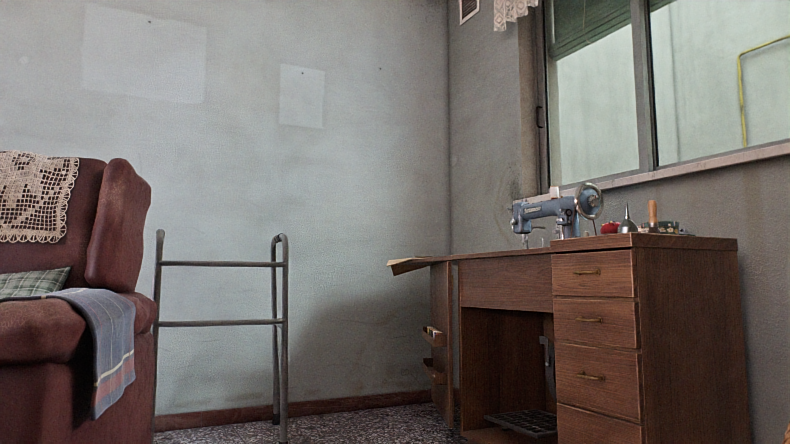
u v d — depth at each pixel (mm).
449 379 2145
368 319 2890
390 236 2999
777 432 1551
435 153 3185
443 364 2285
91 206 1676
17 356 964
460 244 3067
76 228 1636
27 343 969
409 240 3048
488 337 2209
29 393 973
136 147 2481
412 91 3161
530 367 2285
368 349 2872
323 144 2883
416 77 3183
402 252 3021
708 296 1544
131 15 2532
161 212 2498
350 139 2955
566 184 2486
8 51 2302
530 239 2540
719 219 1735
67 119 2372
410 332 2990
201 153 2604
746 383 1577
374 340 2892
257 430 2415
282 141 2786
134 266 1701
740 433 1542
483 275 2040
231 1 2747
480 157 2936
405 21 3191
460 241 3069
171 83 2578
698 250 1546
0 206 1619
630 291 1422
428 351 3026
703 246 1551
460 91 3150
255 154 2718
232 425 2500
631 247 1451
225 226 2617
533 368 2292
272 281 2484
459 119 3144
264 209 2708
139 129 2495
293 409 2656
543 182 2622
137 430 1536
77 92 2400
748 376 1631
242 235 2648
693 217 1815
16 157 1685
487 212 2853
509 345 2250
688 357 1480
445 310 2240
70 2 2426
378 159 3017
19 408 965
